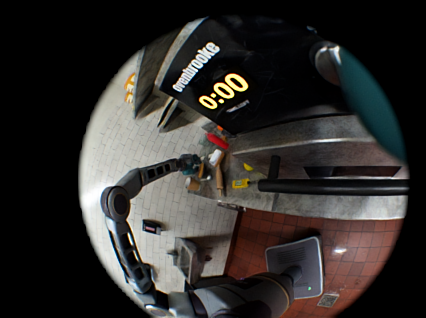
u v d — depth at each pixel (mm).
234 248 1664
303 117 162
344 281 553
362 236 655
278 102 138
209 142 1181
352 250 676
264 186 200
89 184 368
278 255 968
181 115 1093
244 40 57
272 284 412
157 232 852
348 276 554
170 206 1071
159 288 739
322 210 380
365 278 382
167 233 1012
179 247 1043
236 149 243
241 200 660
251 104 154
